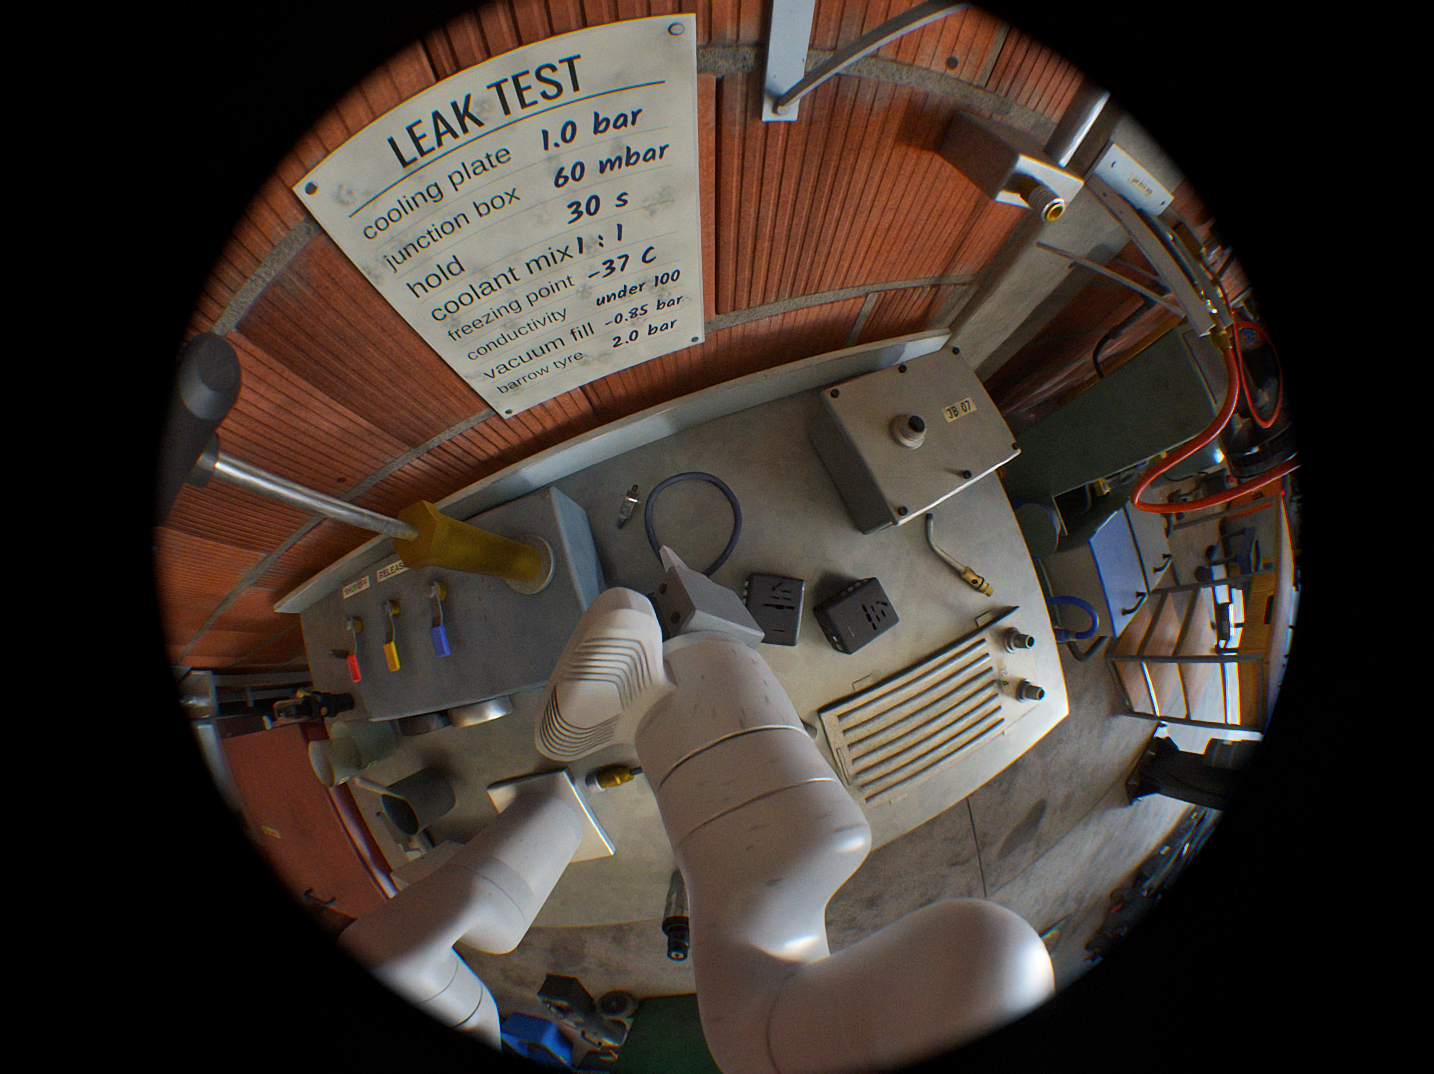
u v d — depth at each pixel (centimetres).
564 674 13.5
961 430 35.4
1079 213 21.7
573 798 34.8
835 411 35.3
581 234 18.9
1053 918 87.4
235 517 18.2
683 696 14.3
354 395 20.1
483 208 13.8
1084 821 104.5
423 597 30.4
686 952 20.8
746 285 30.1
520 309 22.4
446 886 14.7
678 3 5.9
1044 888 95.8
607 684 13.5
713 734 12.7
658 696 14.7
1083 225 23.8
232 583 24.1
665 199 18.6
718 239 24.4
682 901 27.9
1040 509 61.0
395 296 15.4
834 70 8.7
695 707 13.8
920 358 37.0
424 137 7.8
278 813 25.3
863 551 43.0
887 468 34.2
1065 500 85.6
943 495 33.9
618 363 33.5
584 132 12.1
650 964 92.2
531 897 19.6
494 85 7.2
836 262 30.1
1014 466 71.3
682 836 10.2
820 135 16.3
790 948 7.8
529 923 17.6
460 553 19.4
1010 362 74.4
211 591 20.7
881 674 40.2
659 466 44.4
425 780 32.0
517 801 32.1
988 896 98.7
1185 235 19.4
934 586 42.3
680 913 26.0
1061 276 35.5
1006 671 39.0
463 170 10.9
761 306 34.1
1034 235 26.6
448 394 26.8
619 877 33.9
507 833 24.9
